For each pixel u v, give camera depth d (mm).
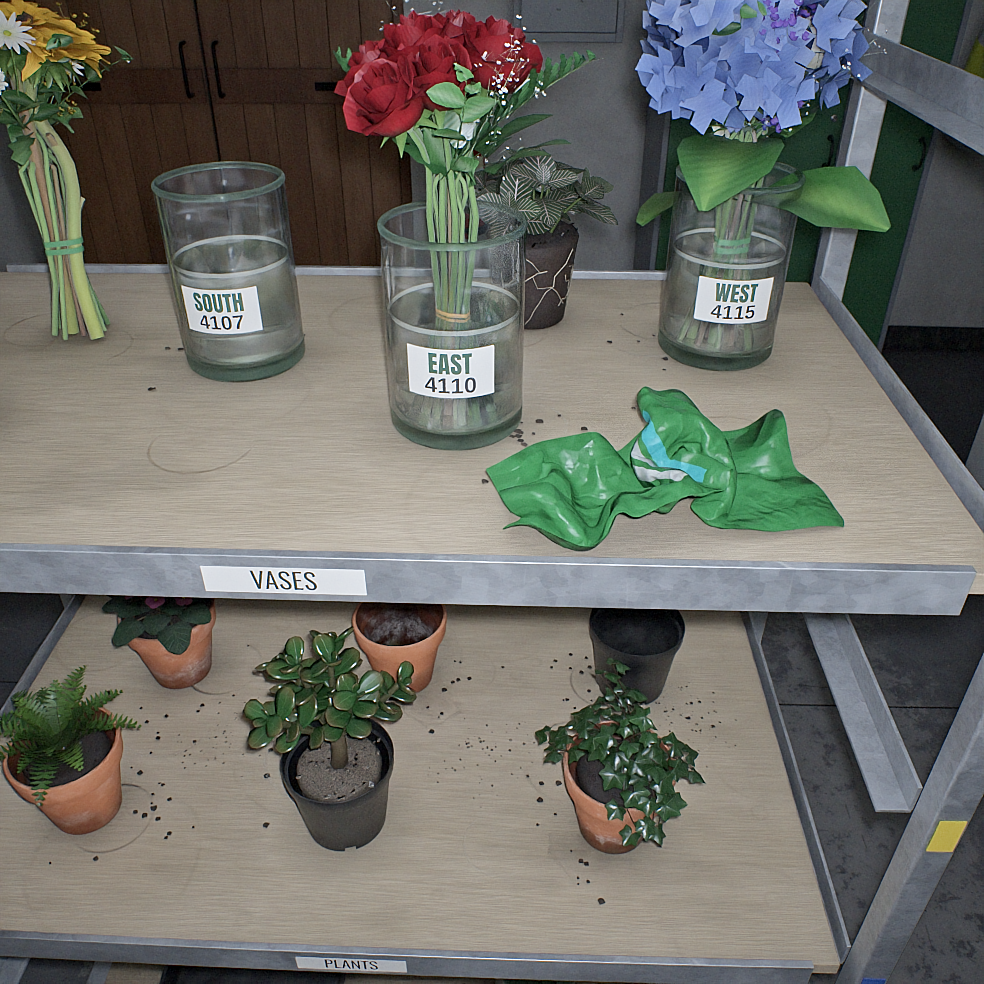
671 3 673
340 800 910
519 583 586
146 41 3194
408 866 949
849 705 835
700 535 614
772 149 699
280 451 704
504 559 579
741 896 920
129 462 690
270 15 3135
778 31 649
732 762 1063
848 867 1748
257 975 1404
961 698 2117
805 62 662
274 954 867
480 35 569
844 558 593
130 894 919
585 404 769
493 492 657
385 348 861
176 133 3375
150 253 3650
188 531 616
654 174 3050
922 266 3553
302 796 895
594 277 1017
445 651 1218
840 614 908
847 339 883
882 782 762
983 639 2285
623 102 3246
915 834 731
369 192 3481
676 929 891
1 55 716
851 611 590
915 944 1617
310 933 886
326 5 3121
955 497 653
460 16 580
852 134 909
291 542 606
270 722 810
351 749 957
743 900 916
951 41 2690
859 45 667
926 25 2668
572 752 901
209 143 3393
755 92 671
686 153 712
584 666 1195
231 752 1073
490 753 1074
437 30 562
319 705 874
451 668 1192
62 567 592
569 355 849
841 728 2042
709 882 933
